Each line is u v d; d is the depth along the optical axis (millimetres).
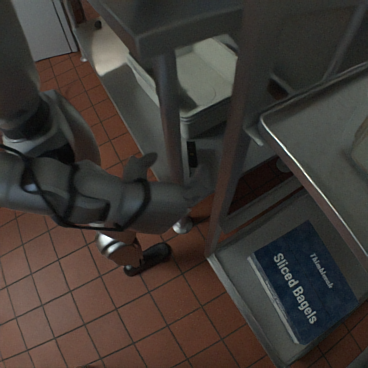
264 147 965
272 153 952
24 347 861
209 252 817
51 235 1094
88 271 1019
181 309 944
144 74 935
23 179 246
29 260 1040
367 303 895
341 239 846
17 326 901
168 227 347
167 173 927
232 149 320
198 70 1123
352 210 225
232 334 891
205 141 985
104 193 279
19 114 350
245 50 201
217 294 966
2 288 977
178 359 854
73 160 459
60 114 428
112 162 1259
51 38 1565
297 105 282
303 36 820
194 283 989
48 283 994
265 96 1090
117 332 905
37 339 881
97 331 906
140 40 277
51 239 1086
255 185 1176
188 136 965
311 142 263
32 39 1533
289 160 242
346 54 629
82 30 1425
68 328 908
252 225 940
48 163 258
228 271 821
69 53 1725
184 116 831
